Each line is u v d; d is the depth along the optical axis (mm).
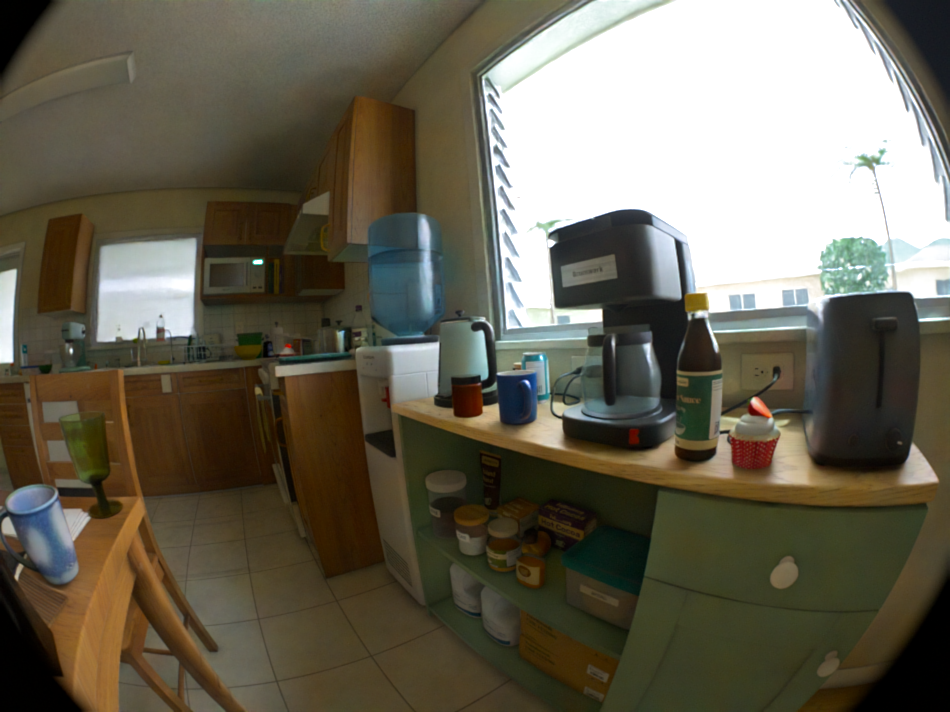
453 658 704
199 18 616
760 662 158
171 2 426
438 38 1203
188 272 2150
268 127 1666
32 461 680
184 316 2092
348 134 1279
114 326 1663
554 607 534
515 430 584
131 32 419
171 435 1566
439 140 1280
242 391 1914
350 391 1236
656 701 260
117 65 510
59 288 1104
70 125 606
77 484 977
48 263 999
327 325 2317
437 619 893
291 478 1351
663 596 305
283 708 394
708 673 214
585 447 456
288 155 2074
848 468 174
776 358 446
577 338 798
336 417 1195
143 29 458
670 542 312
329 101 1578
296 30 954
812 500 183
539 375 777
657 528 329
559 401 795
